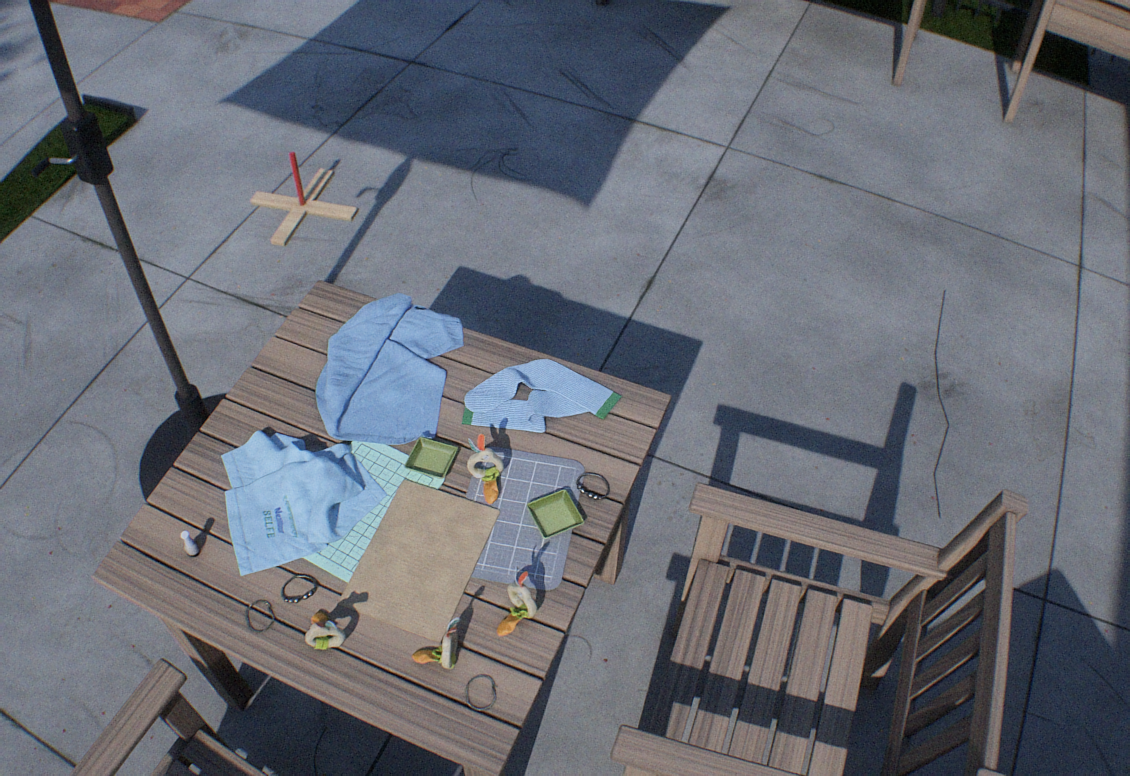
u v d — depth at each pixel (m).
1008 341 3.187
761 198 3.622
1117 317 3.297
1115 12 3.481
